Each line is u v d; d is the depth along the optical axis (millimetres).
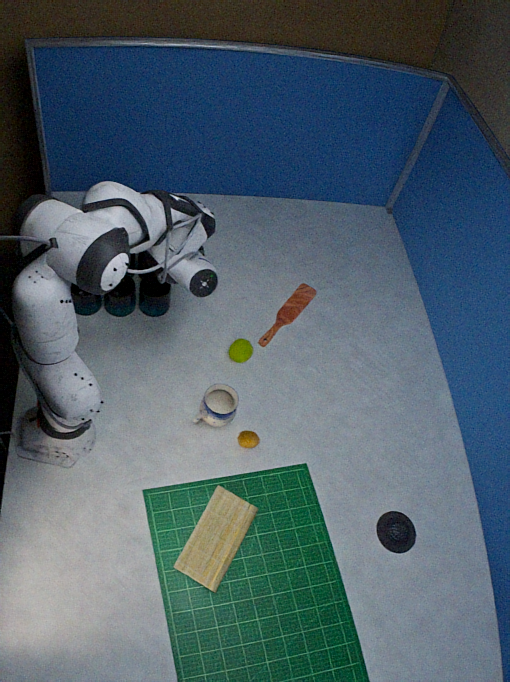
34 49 1367
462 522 1269
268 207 1796
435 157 1452
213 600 1210
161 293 1613
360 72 1342
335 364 1495
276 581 1224
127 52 1368
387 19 1444
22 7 1532
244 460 1370
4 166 2154
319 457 1367
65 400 1042
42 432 1313
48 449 1354
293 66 1360
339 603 1193
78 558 1268
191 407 1444
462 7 1245
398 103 1413
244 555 1256
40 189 2267
